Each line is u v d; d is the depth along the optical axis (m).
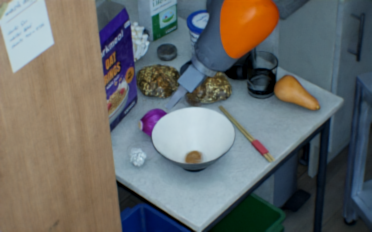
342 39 2.798
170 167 2.227
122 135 2.313
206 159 2.231
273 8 2.117
